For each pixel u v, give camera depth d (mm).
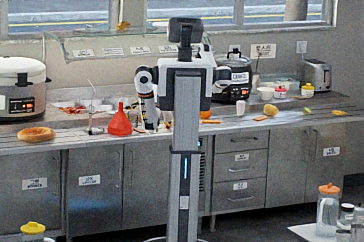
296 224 6931
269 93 6671
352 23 7448
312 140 6852
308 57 7341
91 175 6109
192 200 5413
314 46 7341
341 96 6908
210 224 6718
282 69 7261
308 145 6851
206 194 6589
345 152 7011
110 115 6135
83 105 6067
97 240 6494
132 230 6697
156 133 5951
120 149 6156
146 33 6282
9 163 5932
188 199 5408
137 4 6608
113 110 6362
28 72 5787
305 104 6764
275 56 7206
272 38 7157
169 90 5361
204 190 6578
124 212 6279
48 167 6054
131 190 6263
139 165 6245
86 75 6565
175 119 5302
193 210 5428
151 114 5557
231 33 6969
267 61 7185
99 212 6197
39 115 5950
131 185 6201
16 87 5796
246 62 6586
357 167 7809
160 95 5371
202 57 5974
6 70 5775
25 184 6011
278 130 6702
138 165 6242
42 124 5922
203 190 6575
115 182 6197
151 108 5536
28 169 5997
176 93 5266
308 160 6879
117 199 6233
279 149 6744
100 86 6599
